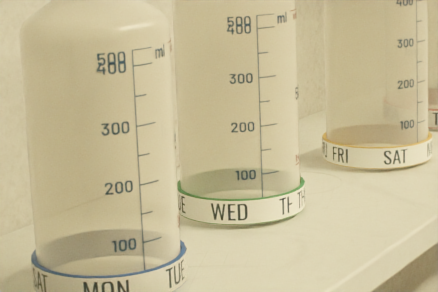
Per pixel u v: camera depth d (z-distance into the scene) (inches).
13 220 25.91
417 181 28.70
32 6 25.76
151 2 29.62
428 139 30.23
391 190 27.97
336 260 22.97
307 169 30.38
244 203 25.16
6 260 23.77
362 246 23.77
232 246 24.16
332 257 23.16
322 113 37.65
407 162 29.74
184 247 21.99
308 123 36.17
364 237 24.37
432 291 48.86
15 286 22.15
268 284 21.76
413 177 29.11
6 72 25.25
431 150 30.53
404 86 29.35
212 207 25.33
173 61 30.72
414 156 29.80
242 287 21.65
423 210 26.16
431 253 48.28
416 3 29.08
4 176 25.52
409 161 29.76
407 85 29.38
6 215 25.69
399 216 25.78
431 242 25.56
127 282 20.55
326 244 24.02
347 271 22.28
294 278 22.02
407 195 27.47
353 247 23.74
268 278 22.09
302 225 25.43
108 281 20.47
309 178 29.45
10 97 25.44
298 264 22.83
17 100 25.65
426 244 25.31
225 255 23.58
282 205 25.48
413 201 26.93
